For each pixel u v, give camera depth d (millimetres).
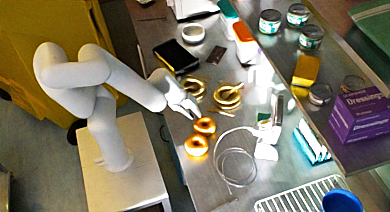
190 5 1985
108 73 1090
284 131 1538
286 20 1353
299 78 1133
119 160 1452
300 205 1330
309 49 1250
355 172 964
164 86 1311
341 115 975
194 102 1415
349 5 883
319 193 1355
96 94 1276
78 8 2115
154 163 1505
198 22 2031
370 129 982
